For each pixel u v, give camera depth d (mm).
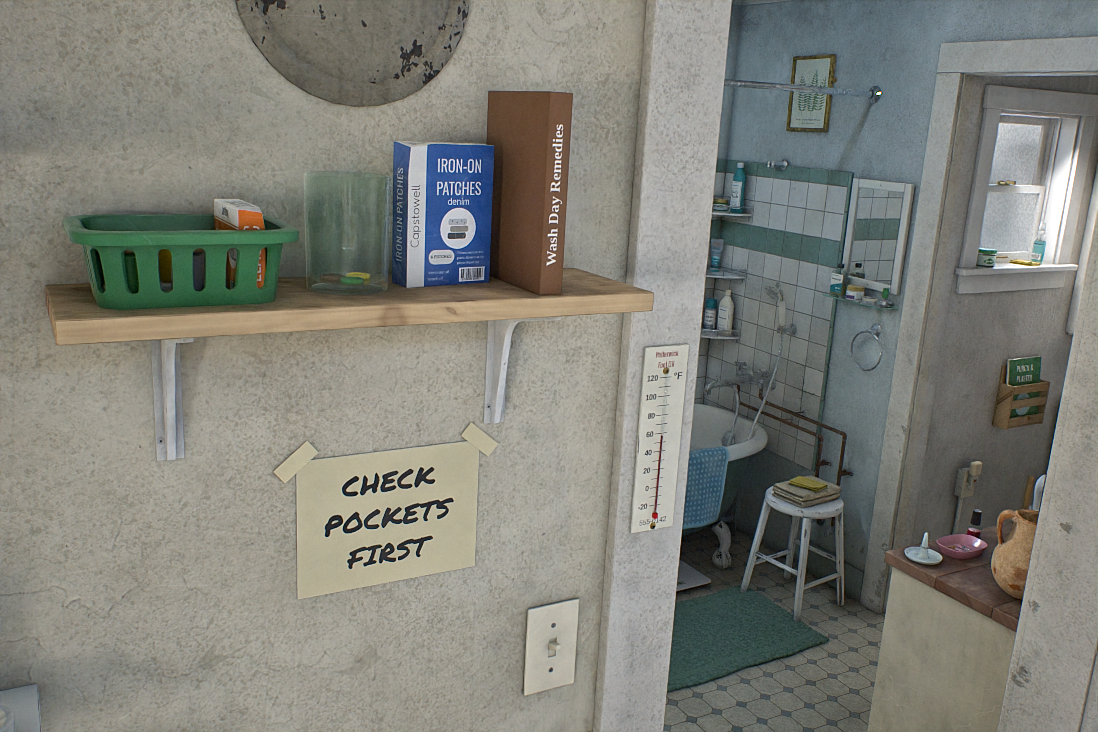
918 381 3631
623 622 1204
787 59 4100
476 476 1072
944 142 3430
